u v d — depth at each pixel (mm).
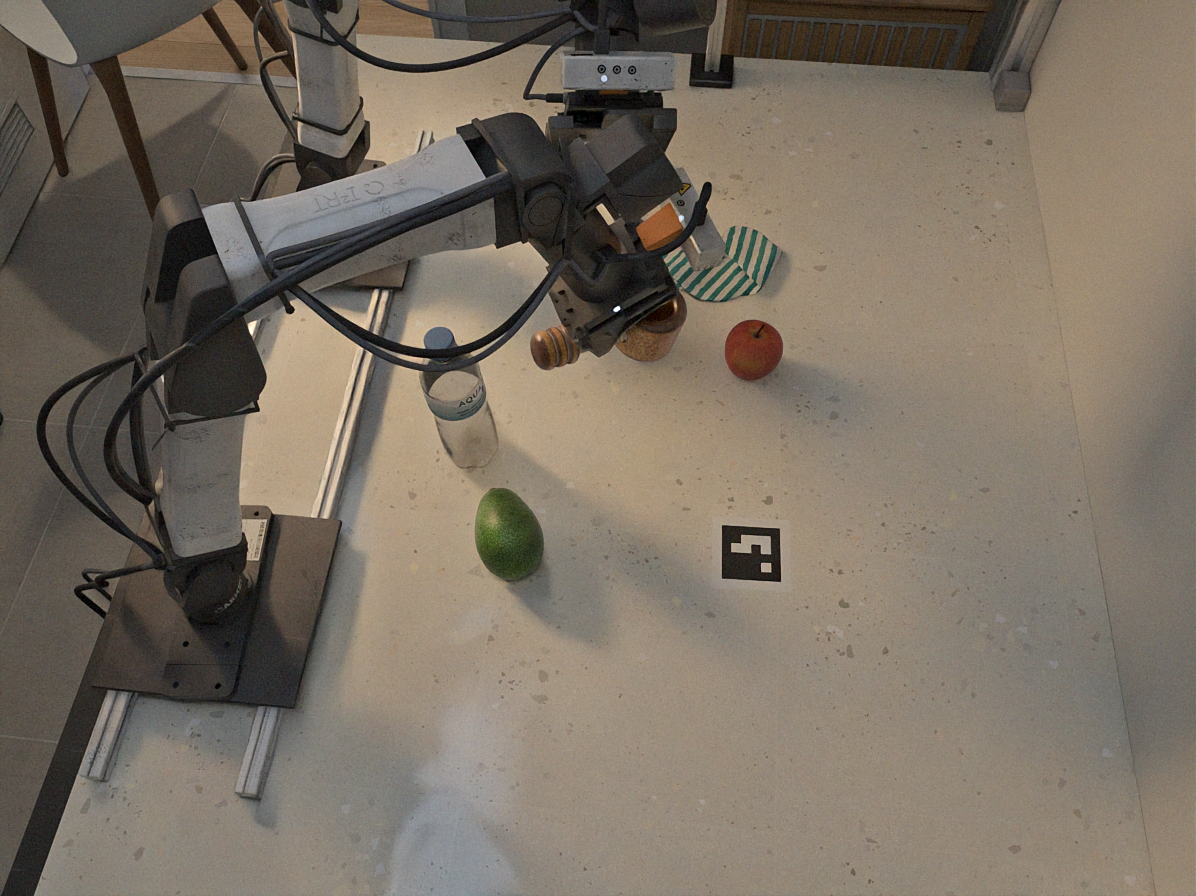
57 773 921
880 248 1235
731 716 940
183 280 606
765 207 1272
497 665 967
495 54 801
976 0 1620
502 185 645
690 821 892
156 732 937
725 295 1196
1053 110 1248
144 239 2194
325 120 1050
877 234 1247
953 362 1146
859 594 1001
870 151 1322
